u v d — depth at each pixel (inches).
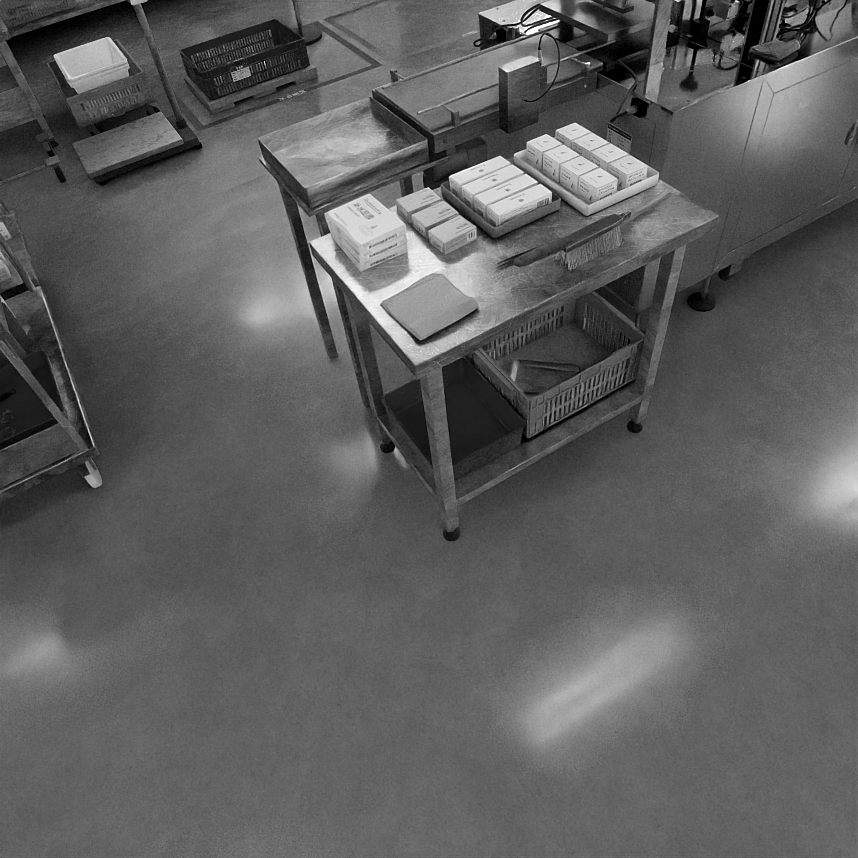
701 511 76.34
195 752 65.14
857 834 55.59
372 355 73.06
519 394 72.62
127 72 143.70
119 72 142.32
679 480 79.16
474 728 64.23
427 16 172.51
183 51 153.16
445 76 75.01
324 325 92.20
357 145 73.29
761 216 87.96
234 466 86.70
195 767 64.27
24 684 70.96
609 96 73.63
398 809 60.46
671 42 76.31
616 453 82.39
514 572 73.93
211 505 83.25
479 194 62.04
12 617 76.08
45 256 120.80
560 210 62.60
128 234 122.43
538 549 75.38
